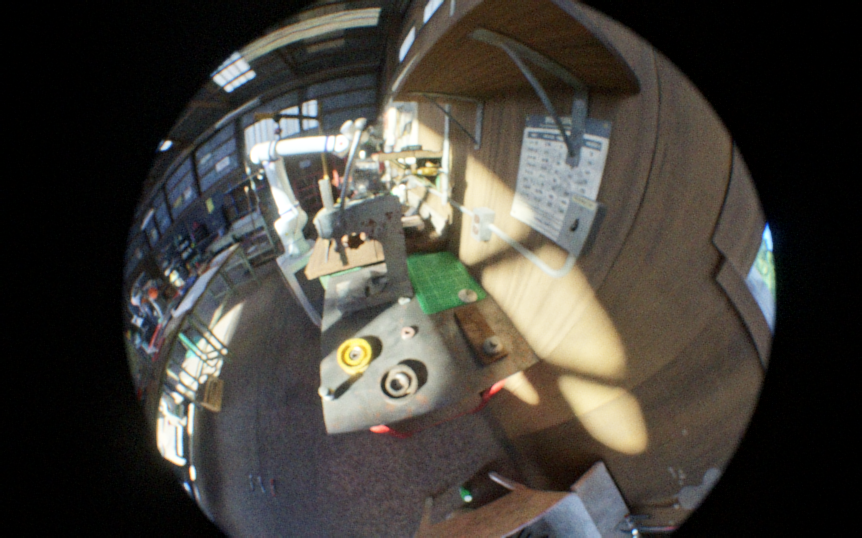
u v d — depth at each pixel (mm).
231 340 1216
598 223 233
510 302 586
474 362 492
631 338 225
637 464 148
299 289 1052
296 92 1582
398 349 513
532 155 313
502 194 467
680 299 127
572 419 384
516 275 523
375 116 3264
